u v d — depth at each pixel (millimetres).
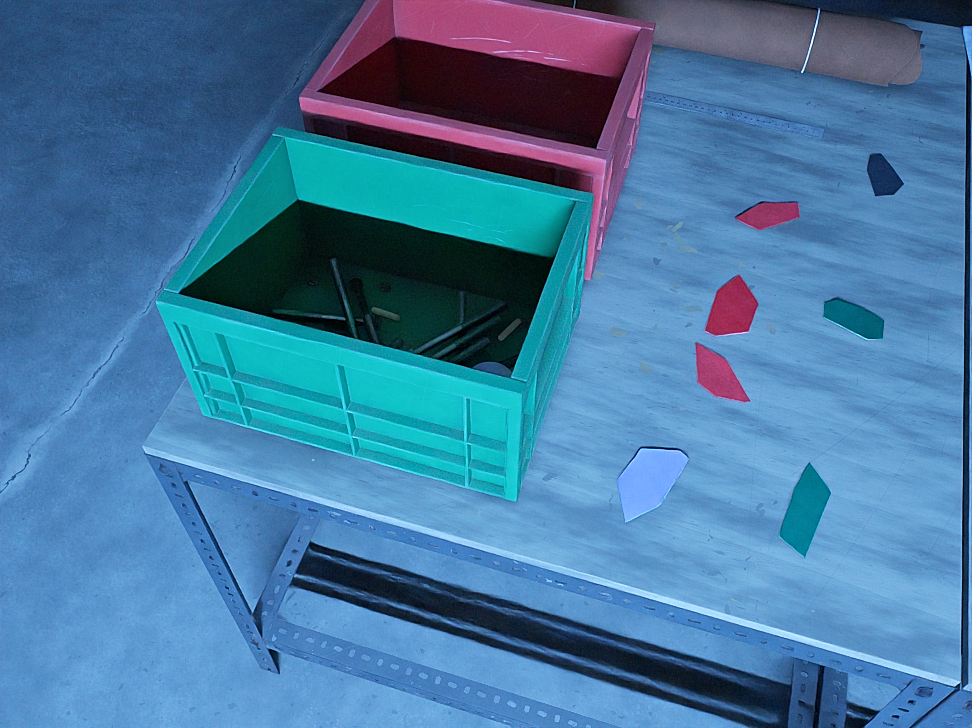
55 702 1697
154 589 1829
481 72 1423
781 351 1225
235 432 1145
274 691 1711
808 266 1317
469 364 1187
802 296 1283
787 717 1687
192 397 1176
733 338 1237
